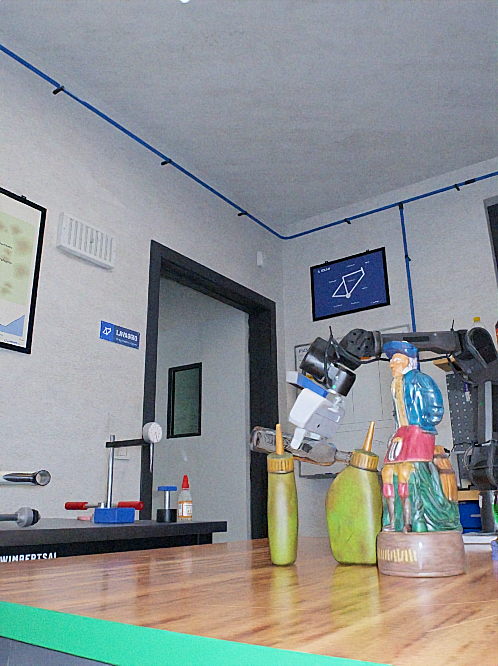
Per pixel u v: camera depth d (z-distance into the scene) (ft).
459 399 9.901
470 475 3.916
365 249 11.840
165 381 13.051
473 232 10.553
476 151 10.464
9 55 7.370
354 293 11.713
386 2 7.242
